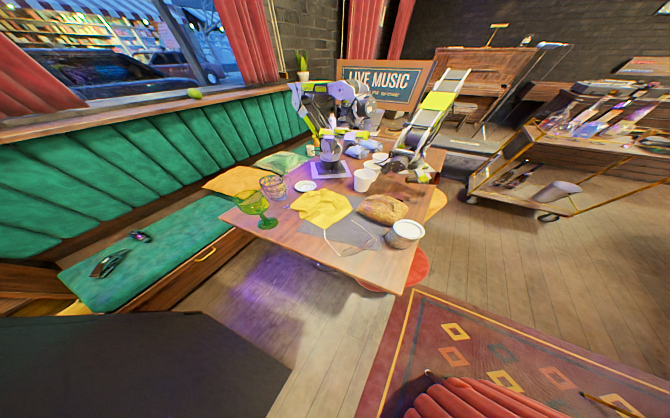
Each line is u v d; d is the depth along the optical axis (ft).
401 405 2.350
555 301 3.357
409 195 2.333
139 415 1.043
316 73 5.646
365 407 2.336
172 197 3.738
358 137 1.809
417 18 9.580
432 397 1.889
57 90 1.964
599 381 2.531
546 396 2.417
